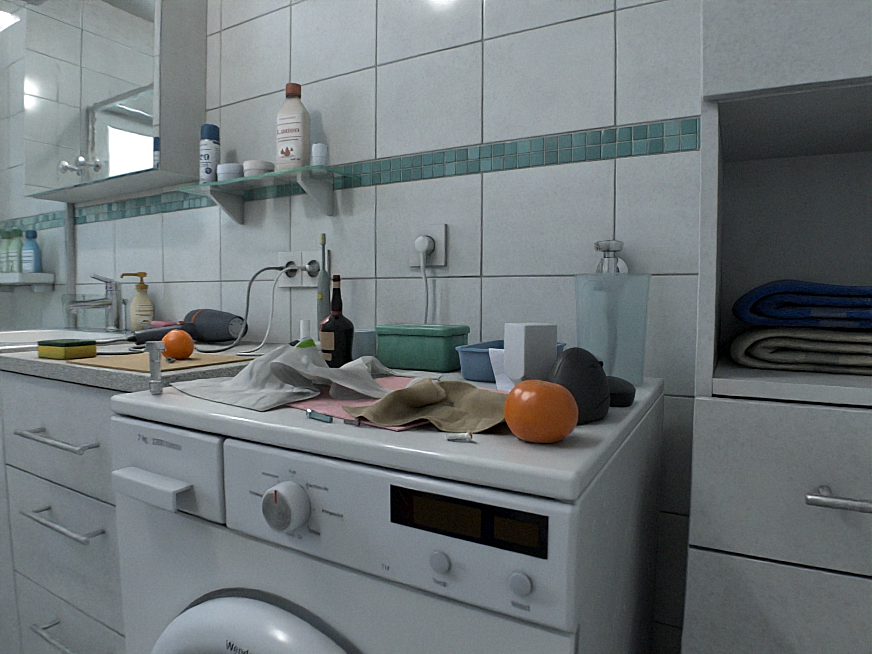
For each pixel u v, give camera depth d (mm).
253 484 546
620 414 585
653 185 901
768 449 551
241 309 1397
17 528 1055
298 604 535
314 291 1273
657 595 926
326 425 532
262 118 1331
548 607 398
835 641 525
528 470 404
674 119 880
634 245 921
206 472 582
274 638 497
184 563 618
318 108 1243
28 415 1000
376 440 478
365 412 529
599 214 947
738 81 547
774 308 653
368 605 487
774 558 551
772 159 802
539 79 987
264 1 1313
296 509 494
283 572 538
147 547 653
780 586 549
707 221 587
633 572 642
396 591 470
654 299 909
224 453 566
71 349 962
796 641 542
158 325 1442
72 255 1786
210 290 1453
